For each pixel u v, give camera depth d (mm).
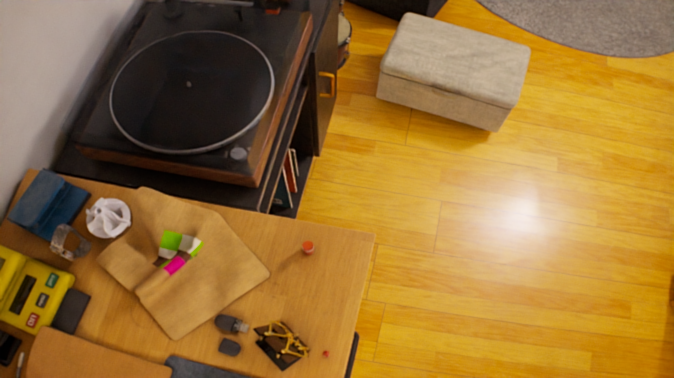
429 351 1371
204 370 663
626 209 1564
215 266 732
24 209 703
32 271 693
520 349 1370
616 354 1355
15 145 790
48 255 735
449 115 1632
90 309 700
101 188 787
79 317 684
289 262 738
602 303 1426
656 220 1546
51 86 853
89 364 659
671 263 1479
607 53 1849
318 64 1113
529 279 1462
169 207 724
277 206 1456
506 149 1658
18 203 718
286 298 714
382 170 1619
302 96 1141
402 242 1514
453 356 1364
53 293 679
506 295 1441
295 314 704
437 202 1572
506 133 1686
